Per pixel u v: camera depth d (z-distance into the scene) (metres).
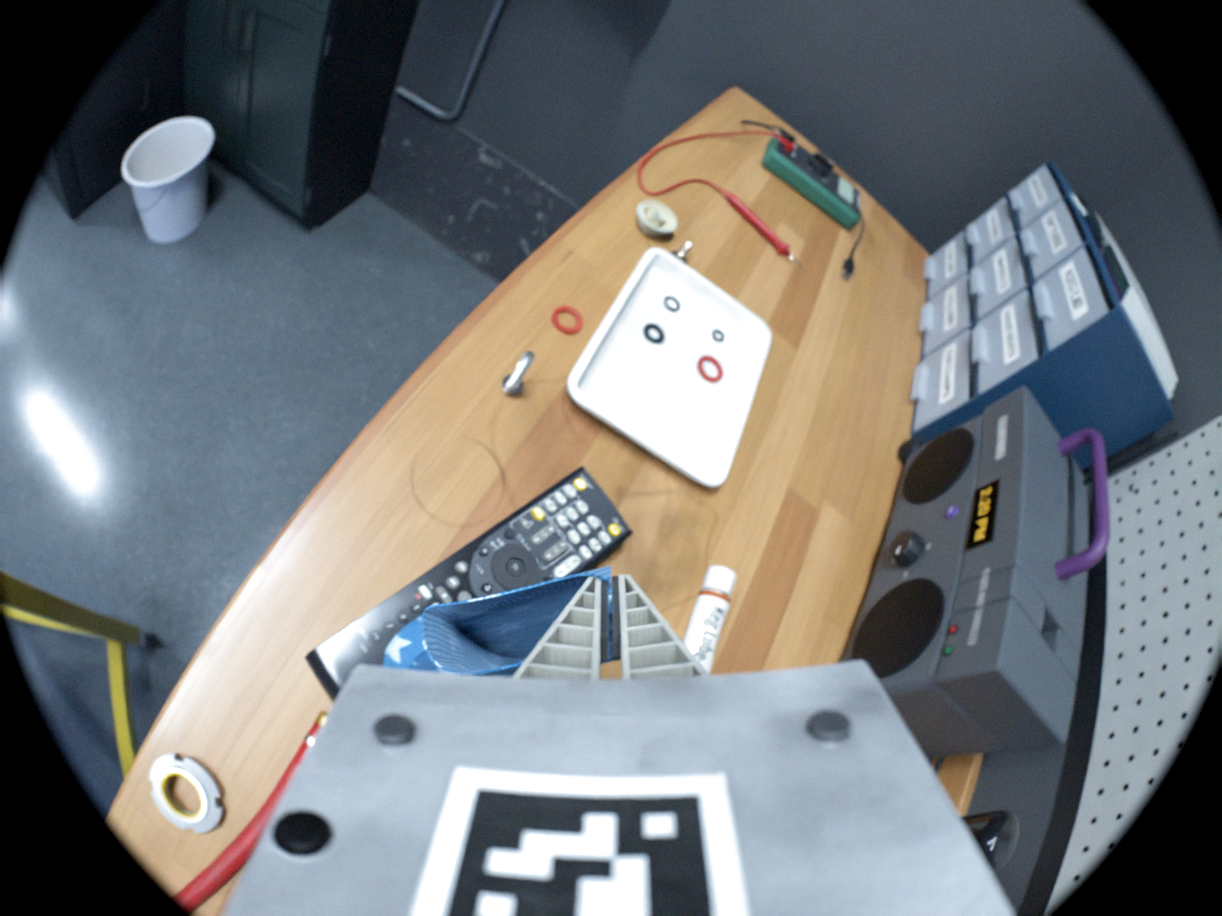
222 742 0.239
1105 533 0.322
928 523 0.455
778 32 0.777
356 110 1.120
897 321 0.696
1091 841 0.226
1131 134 0.538
